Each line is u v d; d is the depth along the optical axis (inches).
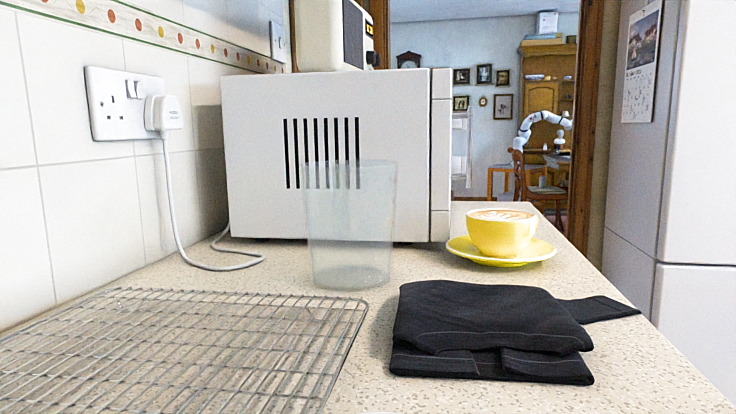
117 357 14.24
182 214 29.46
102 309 18.40
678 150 60.02
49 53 19.68
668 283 63.00
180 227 29.26
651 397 12.91
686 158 60.01
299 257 27.28
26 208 18.71
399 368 14.09
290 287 22.20
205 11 31.89
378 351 15.75
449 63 236.83
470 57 234.56
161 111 24.95
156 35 26.66
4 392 13.76
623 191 76.87
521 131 199.57
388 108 27.16
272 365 14.96
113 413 12.62
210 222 32.89
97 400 12.10
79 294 21.42
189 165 30.17
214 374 13.12
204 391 13.56
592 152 84.94
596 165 85.91
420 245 29.51
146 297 19.39
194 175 30.77
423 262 25.85
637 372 14.20
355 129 27.70
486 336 15.70
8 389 13.92
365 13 37.13
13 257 18.20
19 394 13.64
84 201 21.62
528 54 219.30
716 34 57.12
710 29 57.14
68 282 20.80
